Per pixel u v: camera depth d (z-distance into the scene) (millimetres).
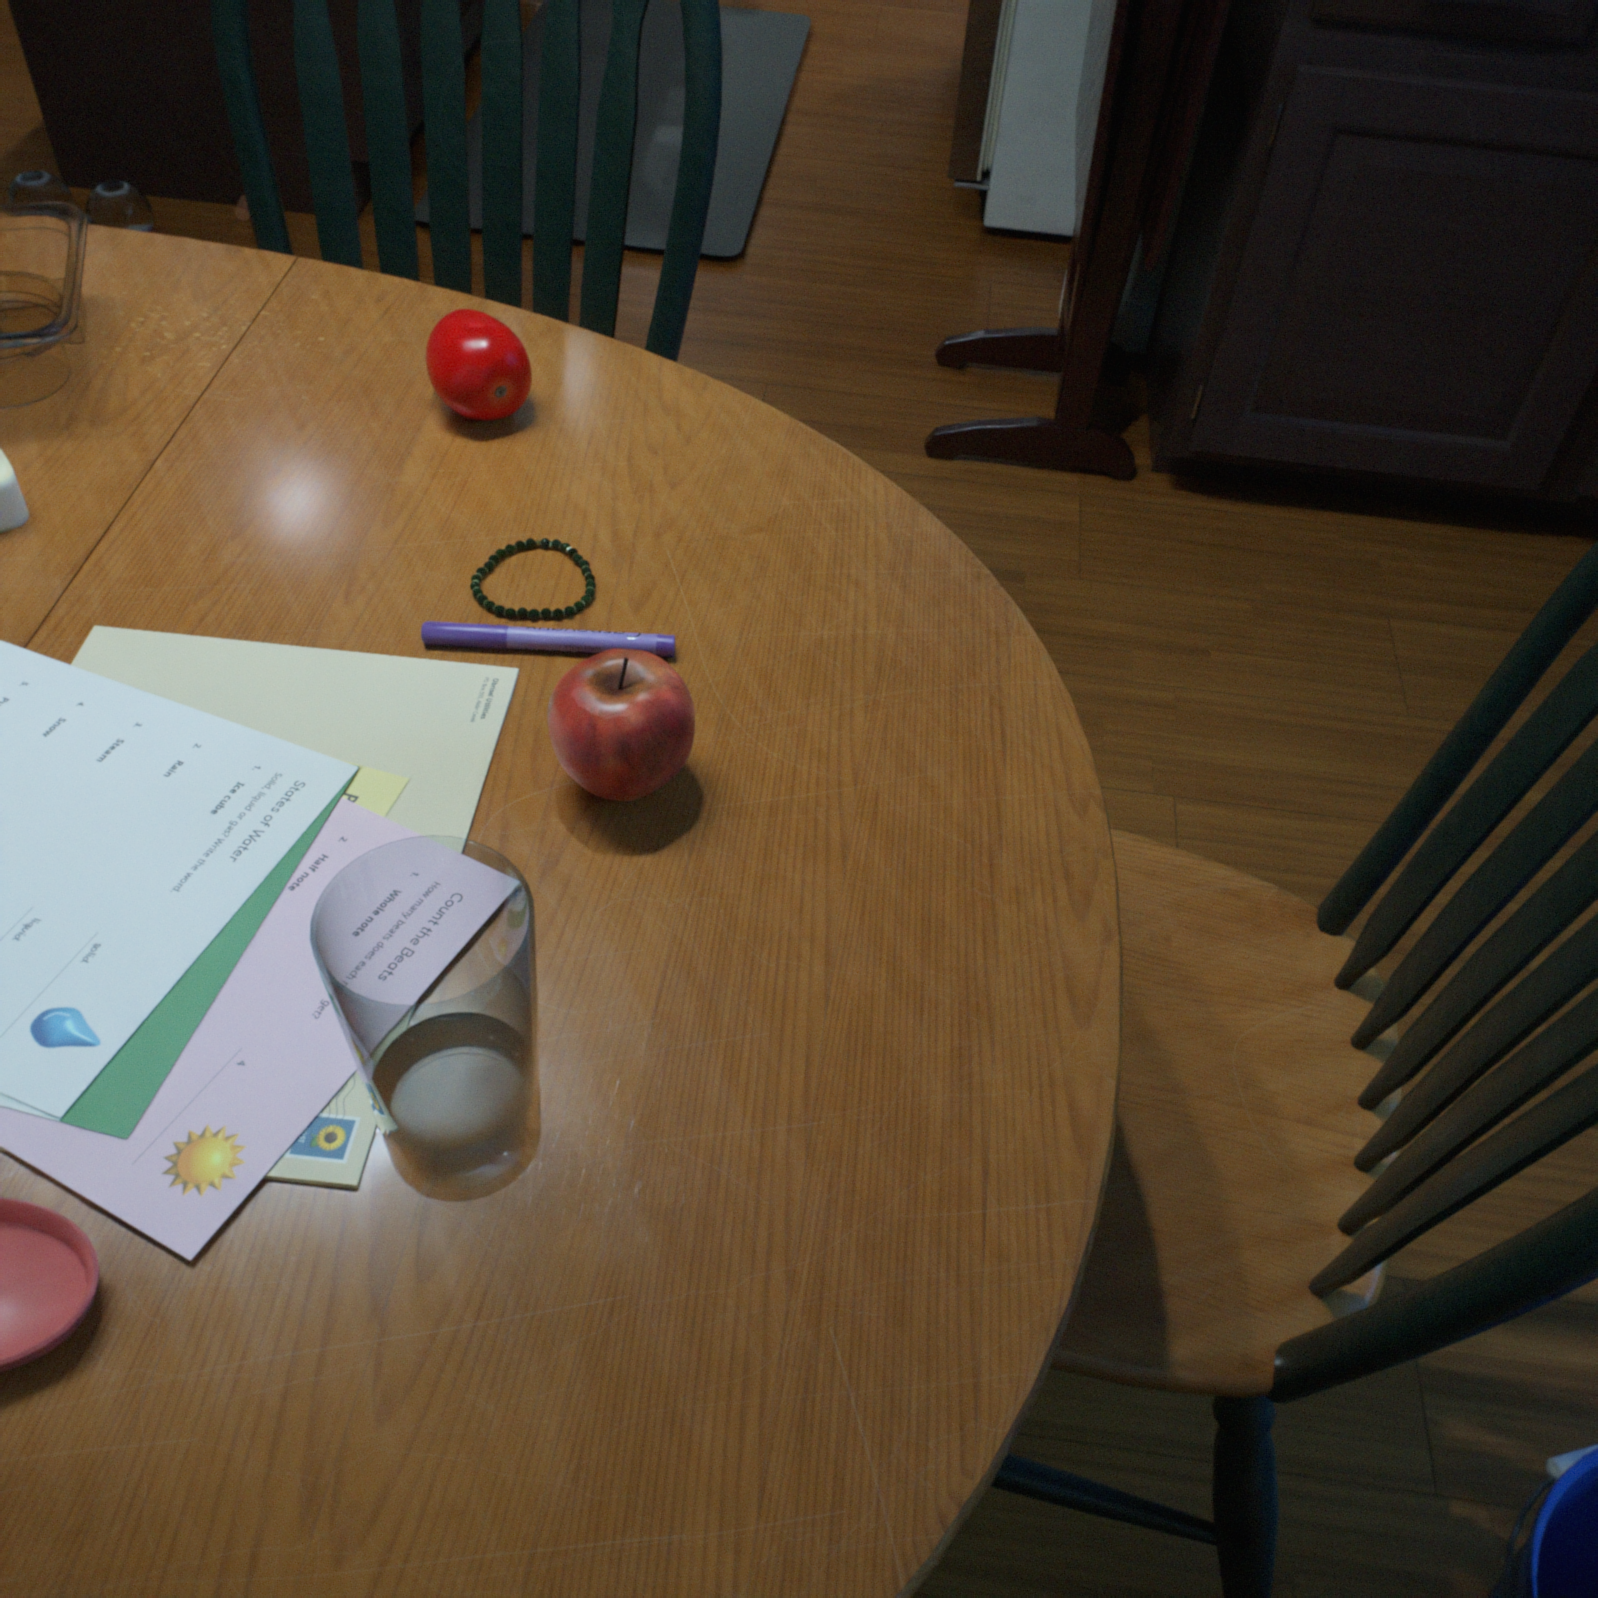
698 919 723
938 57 3268
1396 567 2162
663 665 742
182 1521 533
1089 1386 1350
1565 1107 727
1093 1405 1338
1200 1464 1309
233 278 1086
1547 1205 1494
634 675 735
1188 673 1988
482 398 953
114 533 891
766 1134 647
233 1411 559
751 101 3033
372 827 745
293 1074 650
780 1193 629
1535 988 838
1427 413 2060
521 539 907
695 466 965
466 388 947
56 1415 555
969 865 754
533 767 783
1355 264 1925
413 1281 596
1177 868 1160
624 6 1275
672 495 943
